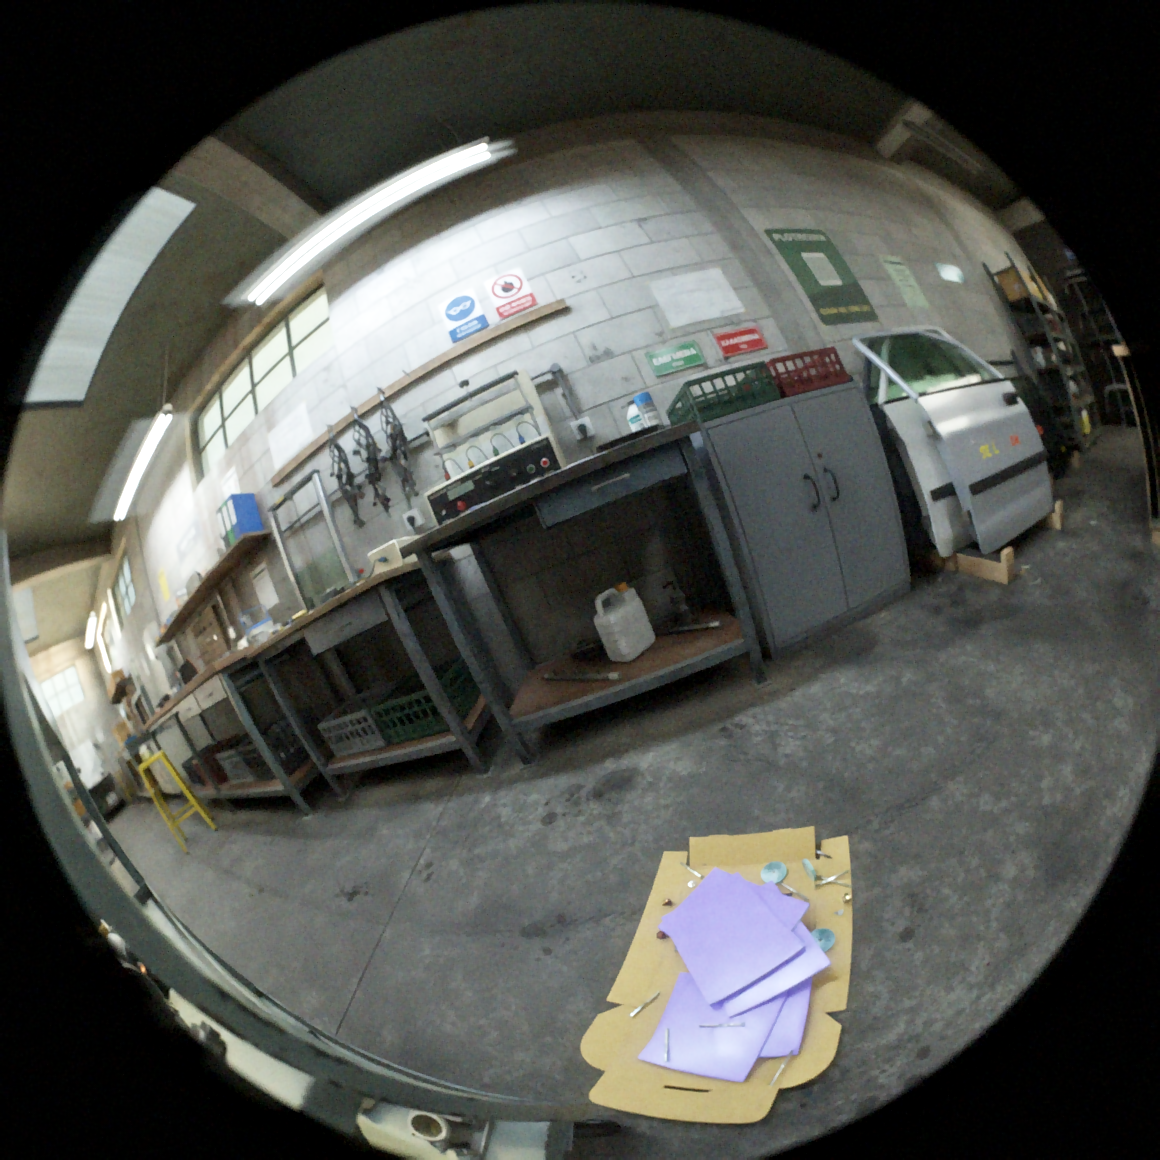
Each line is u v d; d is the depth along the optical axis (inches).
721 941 15.57
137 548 71.54
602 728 52.82
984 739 17.65
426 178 33.66
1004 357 43.92
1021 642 21.59
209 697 46.26
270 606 71.21
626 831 31.74
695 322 54.80
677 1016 11.28
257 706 79.11
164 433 47.57
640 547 64.66
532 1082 7.65
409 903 27.91
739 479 44.35
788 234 46.96
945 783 17.58
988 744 16.90
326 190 34.56
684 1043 8.92
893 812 19.01
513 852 33.48
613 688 47.79
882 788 21.78
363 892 30.00
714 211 47.32
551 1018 13.63
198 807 46.65
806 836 20.87
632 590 55.09
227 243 27.88
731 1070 5.72
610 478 41.06
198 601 69.75
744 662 53.51
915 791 19.20
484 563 64.12
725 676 52.28
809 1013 8.08
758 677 45.49
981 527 34.15
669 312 54.63
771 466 43.68
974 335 44.94
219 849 39.78
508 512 42.56
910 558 55.02
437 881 31.02
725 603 66.12
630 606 53.68
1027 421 28.12
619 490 41.31
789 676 44.53
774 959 12.26
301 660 73.93
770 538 45.77
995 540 33.60
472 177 46.09
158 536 69.61
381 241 50.77
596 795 38.83
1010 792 11.58
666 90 26.37
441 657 71.13
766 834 22.67
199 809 46.62
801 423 42.03
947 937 6.72
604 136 41.29
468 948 21.44
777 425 42.38
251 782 57.15
